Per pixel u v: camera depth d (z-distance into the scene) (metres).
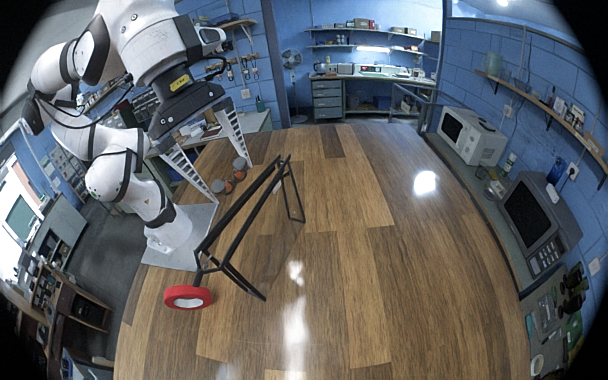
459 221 0.483
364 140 0.877
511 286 0.276
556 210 0.260
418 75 2.474
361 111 3.032
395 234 0.496
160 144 0.163
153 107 1.330
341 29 2.234
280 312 0.384
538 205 0.355
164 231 0.477
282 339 0.337
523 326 0.171
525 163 0.601
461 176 0.846
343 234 0.521
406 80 2.357
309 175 0.722
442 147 1.049
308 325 0.356
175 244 0.517
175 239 0.513
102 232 1.815
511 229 0.513
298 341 0.331
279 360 0.301
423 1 1.591
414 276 0.398
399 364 0.256
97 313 0.812
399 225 0.515
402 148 0.804
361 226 0.532
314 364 0.290
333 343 0.320
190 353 0.299
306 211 0.597
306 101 3.426
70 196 2.096
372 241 0.492
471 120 0.823
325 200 0.621
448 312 0.308
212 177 0.793
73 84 0.159
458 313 0.296
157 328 0.335
